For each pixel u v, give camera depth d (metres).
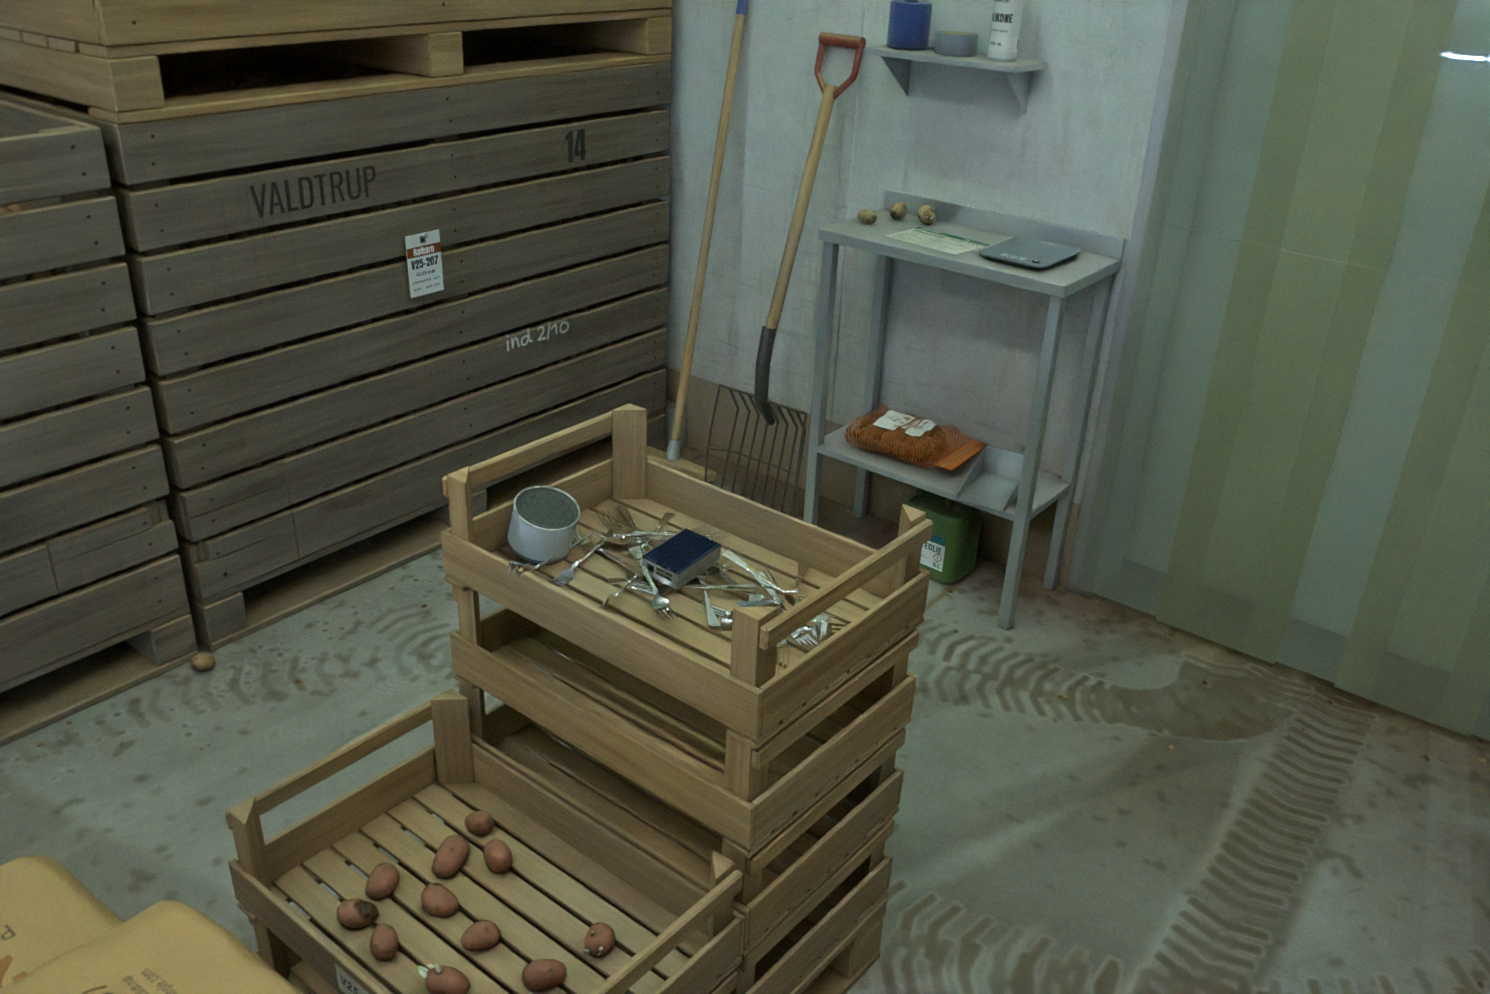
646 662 1.578
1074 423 3.021
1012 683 2.837
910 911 2.180
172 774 2.424
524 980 1.559
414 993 1.561
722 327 3.706
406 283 2.928
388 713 2.637
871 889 1.953
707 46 3.393
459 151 2.929
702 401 3.862
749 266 3.561
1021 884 2.253
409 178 2.839
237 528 2.901
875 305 3.277
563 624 1.667
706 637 1.690
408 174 2.833
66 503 2.425
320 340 2.787
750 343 3.657
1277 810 2.466
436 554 3.267
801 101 3.261
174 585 2.679
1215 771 2.572
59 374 2.334
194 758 2.472
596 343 3.532
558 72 3.095
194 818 2.314
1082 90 2.776
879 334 3.304
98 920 1.290
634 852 1.715
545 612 1.685
